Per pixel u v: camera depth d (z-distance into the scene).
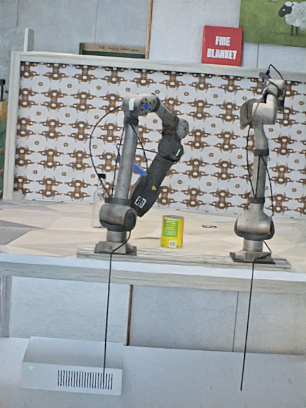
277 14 4.031
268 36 4.044
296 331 4.270
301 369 3.798
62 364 3.331
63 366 3.328
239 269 2.808
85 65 3.861
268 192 3.954
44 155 3.911
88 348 3.554
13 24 12.762
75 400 3.256
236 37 4.033
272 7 4.026
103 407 3.208
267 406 3.327
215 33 4.029
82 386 3.339
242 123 3.238
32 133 3.897
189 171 3.934
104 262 2.795
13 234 3.106
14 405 3.150
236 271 2.808
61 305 5.487
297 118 3.912
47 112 3.886
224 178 3.942
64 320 5.161
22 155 3.909
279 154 3.932
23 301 5.506
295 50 4.086
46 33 12.792
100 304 5.584
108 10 12.765
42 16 12.756
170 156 2.986
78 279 2.811
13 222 3.343
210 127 3.910
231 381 3.593
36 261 2.790
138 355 3.855
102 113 3.891
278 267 2.825
